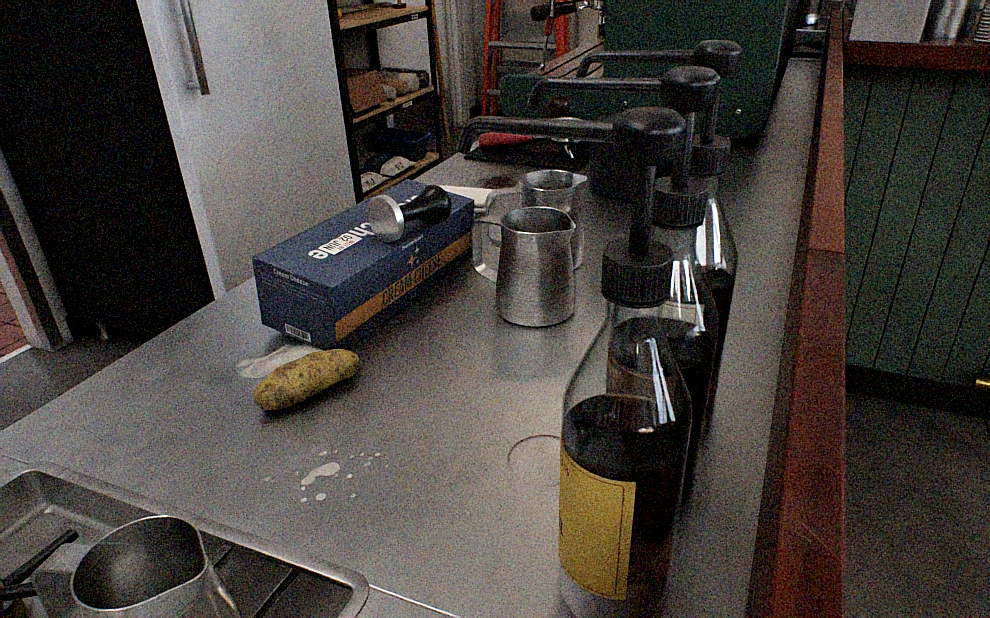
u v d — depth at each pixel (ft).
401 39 13.853
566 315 2.525
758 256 2.996
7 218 7.249
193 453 1.936
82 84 6.154
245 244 6.861
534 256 2.377
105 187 6.686
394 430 2.004
